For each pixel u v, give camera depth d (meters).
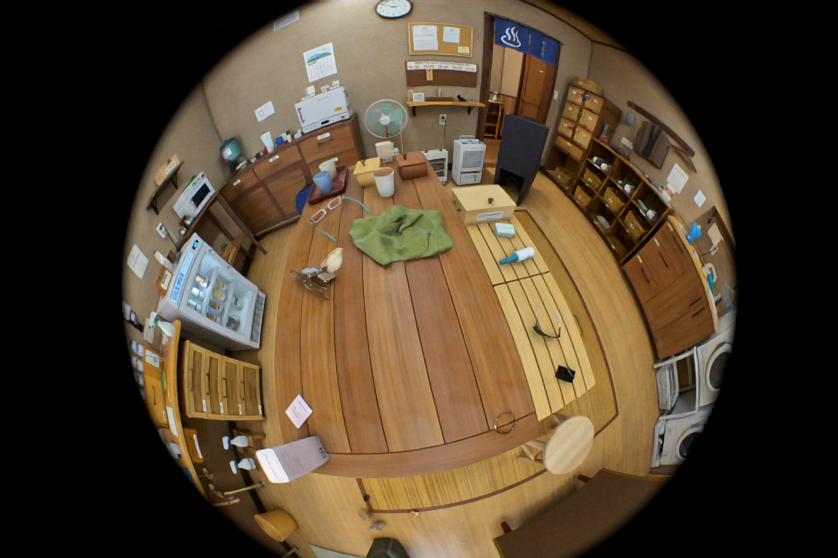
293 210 1.446
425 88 1.058
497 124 2.395
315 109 0.774
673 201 0.499
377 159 0.562
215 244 0.874
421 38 0.552
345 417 0.253
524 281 0.714
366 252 0.402
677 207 0.470
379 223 0.452
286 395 0.261
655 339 0.772
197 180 0.414
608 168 1.044
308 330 0.330
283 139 0.900
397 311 0.349
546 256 1.308
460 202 0.805
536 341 0.593
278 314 0.346
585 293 1.139
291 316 0.344
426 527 0.436
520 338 0.603
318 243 0.444
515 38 0.441
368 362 0.303
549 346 0.580
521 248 0.798
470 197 0.822
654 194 0.718
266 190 1.127
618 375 0.799
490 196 0.829
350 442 0.230
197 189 0.444
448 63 0.821
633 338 0.909
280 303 0.360
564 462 0.349
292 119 0.927
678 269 0.504
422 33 0.500
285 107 0.782
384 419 0.255
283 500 0.379
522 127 0.981
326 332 0.328
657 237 0.688
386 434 0.241
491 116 2.428
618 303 1.076
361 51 0.578
